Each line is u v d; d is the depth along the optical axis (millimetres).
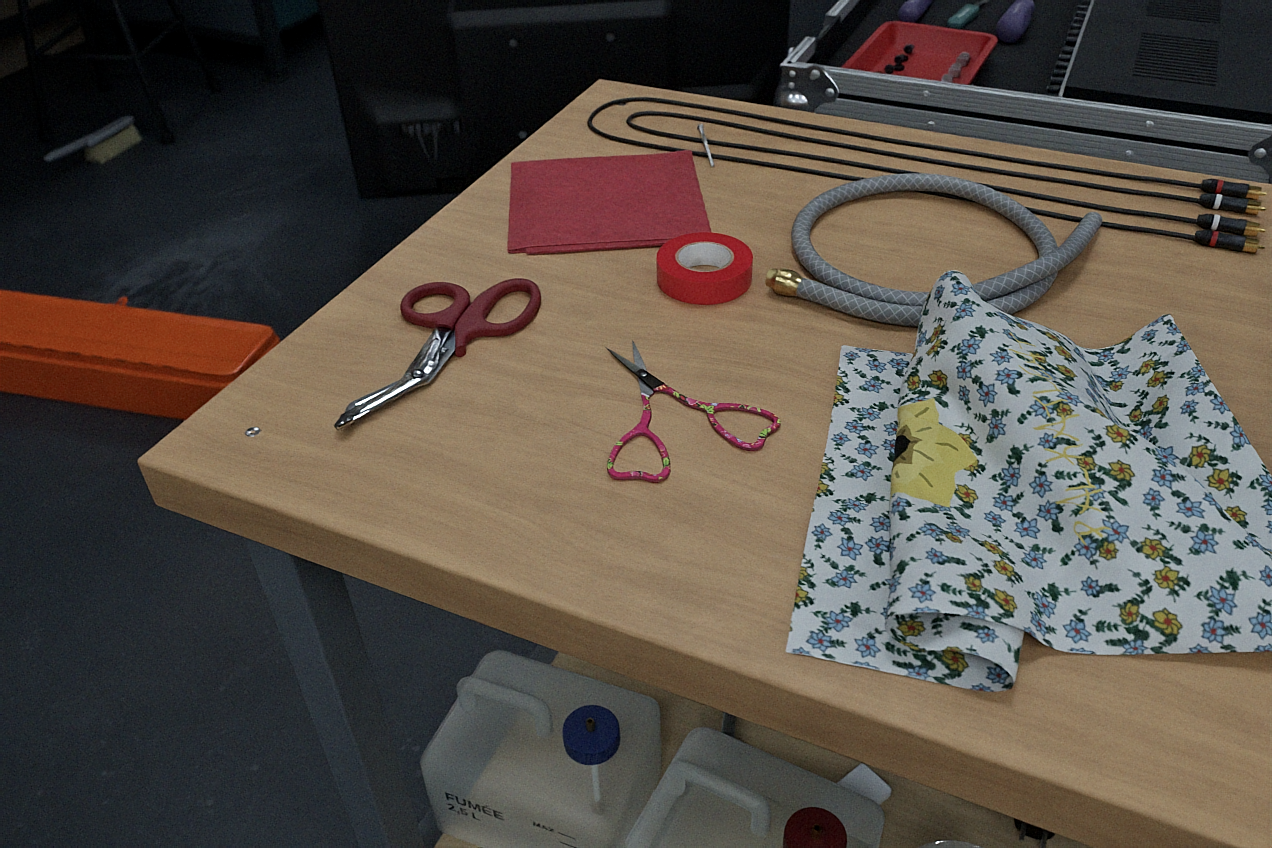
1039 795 483
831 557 577
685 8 2208
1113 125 1019
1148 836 469
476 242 849
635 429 661
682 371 711
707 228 848
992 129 1068
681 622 547
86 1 3199
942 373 644
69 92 3057
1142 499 561
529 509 614
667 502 615
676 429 665
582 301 779
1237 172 1000
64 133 2843
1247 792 467
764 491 620
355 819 942
